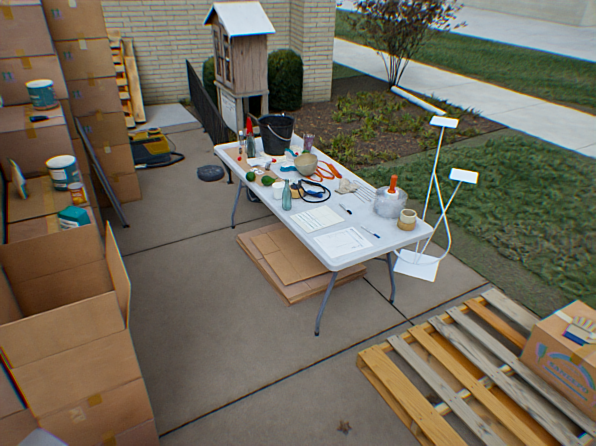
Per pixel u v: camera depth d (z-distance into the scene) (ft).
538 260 11.651
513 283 10.810
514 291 10.570
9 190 8.314
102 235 12.188
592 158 17.481
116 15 19.554
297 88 21.049
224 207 13.700
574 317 7.947
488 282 10.893
